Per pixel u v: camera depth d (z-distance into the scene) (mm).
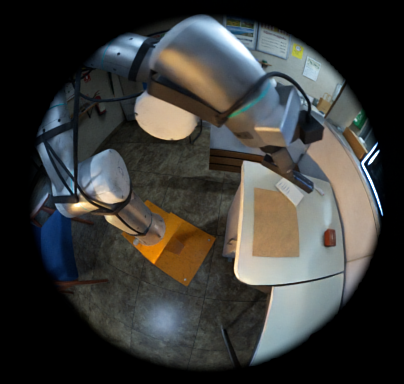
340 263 346
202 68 81
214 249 1133
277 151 198
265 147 198
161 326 700
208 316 790
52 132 94
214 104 125
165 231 536
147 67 142
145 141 1968
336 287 282
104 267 947
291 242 438
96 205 194
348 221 420
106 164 186
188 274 996
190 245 1138
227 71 84
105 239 1113
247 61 78
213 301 873
